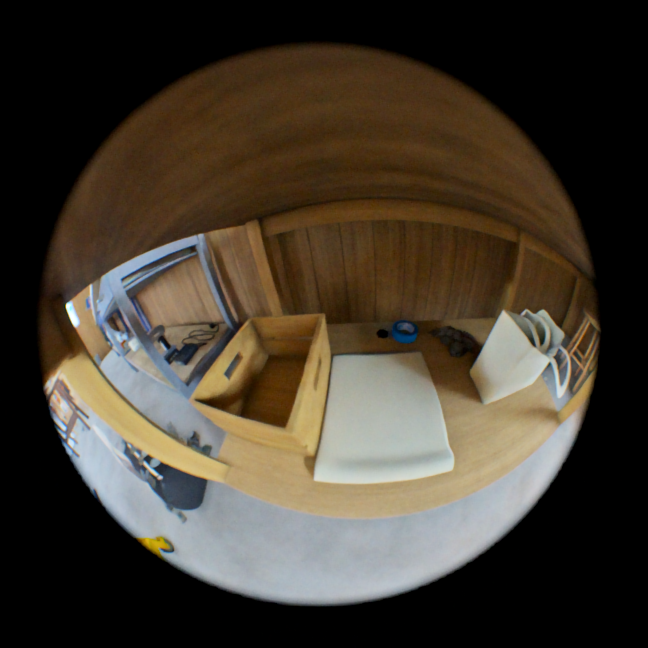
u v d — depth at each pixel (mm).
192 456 196
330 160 127
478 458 170
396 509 161
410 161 109
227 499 299
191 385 570
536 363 156
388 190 294
